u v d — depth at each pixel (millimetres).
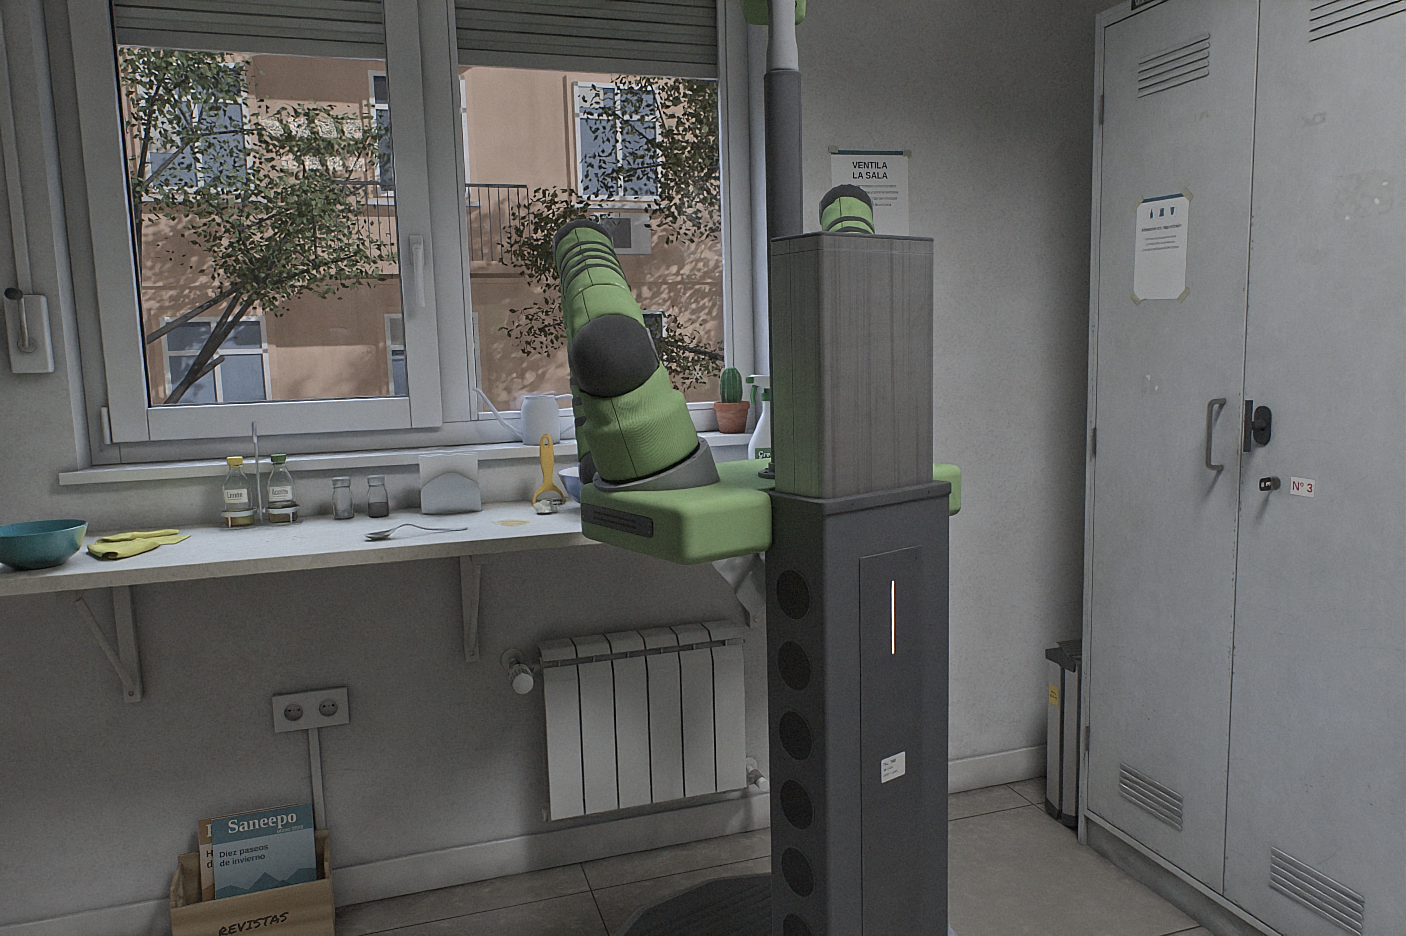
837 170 2486
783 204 1406
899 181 2541
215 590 2155
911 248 1328
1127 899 2249
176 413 2165
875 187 2522
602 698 2322
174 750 2166
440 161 2293
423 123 2254
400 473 2247
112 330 2110
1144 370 2181
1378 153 1645
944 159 2576
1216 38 1941
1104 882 2320
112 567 1711
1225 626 2013
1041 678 2854
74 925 2131
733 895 1824
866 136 2502
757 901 1801
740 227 2531
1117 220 2230
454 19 2271
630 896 2314
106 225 2085
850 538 1284
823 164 2475
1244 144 1895
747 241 2541
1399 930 1699
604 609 2430
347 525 2059
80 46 2036
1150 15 2098
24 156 1960
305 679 2233
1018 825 2599
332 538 1922
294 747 2242
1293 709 1872
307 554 1781
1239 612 1978
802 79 2434
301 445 2269
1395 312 1635
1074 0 2640
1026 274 2689
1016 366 2712
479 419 2388
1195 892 2154
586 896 2318
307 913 2124
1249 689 1967
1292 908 1904
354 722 2277
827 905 1322
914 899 1420
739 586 2066
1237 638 1987
